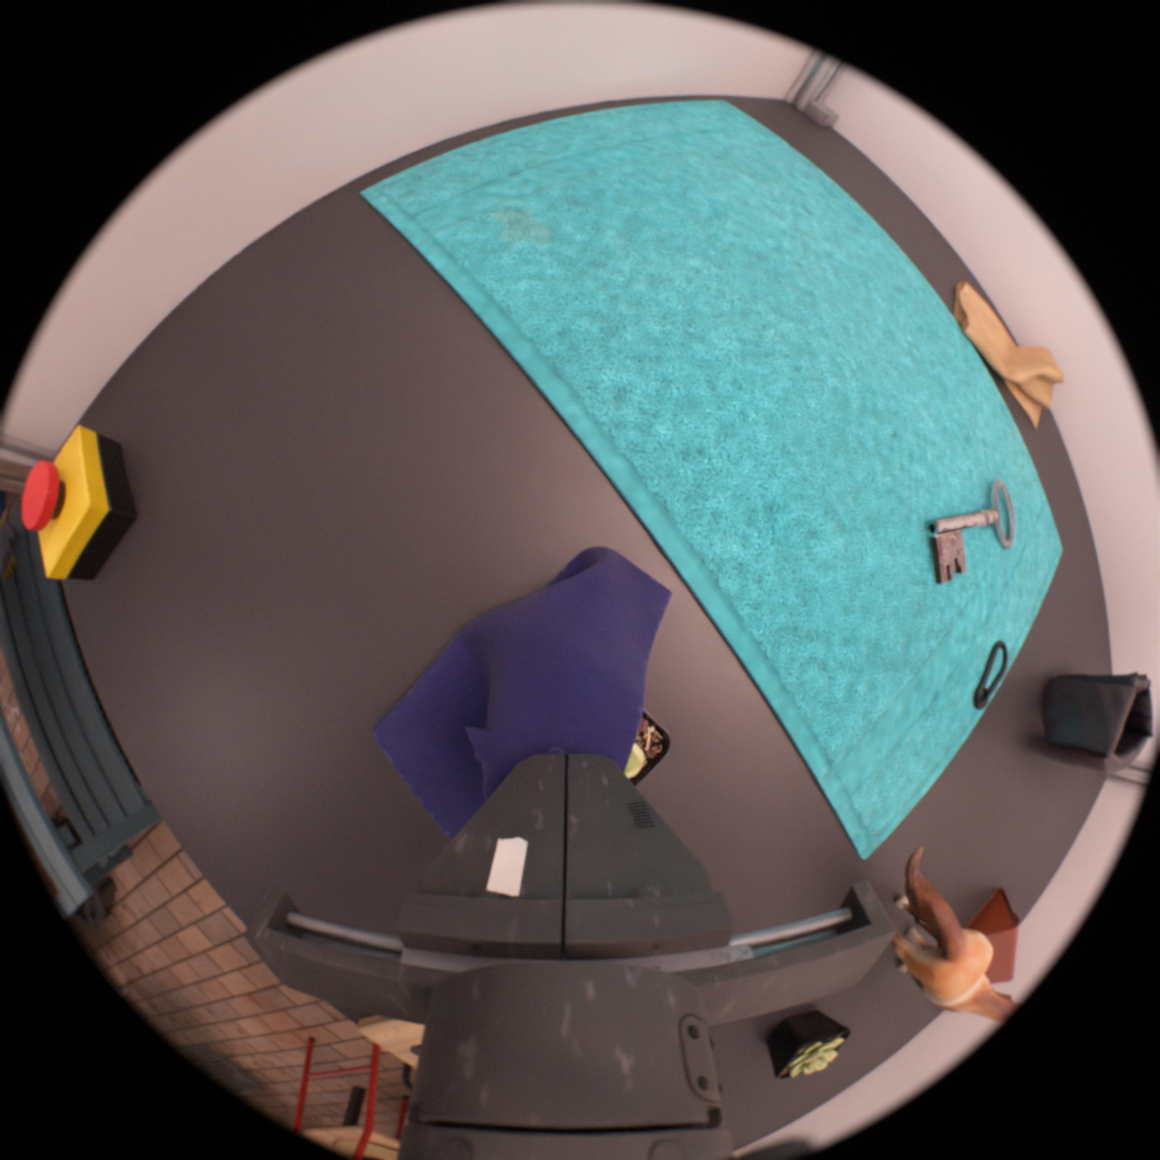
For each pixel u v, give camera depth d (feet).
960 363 0.889
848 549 0.824
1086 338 0.632
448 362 0.759
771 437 0.807
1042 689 0.943
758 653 0.800
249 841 0.707
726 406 0.798
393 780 0.745
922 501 0.851
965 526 0.827
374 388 0.744
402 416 0.750
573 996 0.196
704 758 0.803
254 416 0.717
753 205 0.820
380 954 0.300
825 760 0.818
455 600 0.760
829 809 0.835
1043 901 0.983
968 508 0.873
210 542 0.707
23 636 2.118
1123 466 0.723
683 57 0.622
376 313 0.743
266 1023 2.918
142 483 0.681
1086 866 0.885
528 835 0.405
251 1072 2.785
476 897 0.308
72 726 2.232
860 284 0.849
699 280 0.797
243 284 0.702
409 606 0.752
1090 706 0.687
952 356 0.885
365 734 0.741
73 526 0.498
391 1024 0.683
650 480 0.781
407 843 0.746
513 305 0.757
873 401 0.839
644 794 0.792
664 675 0.796
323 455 0.735
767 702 0.817
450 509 0.759
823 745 0.817
